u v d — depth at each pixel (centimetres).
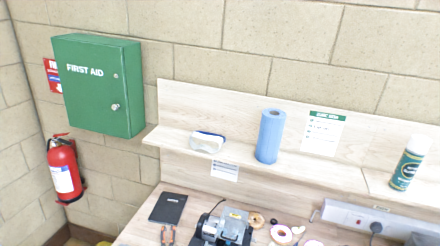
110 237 193.8
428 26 88.6
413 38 91.2
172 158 142.8
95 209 186.6
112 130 128.0
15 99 145.1
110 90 117.8
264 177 131.6
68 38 114.2
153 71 125.0
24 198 162.7
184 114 128.2
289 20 99.4
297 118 113.3
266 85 113.1
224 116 122.6
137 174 159.0
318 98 109.2
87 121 130.0
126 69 113.6
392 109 103.2
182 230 122.8
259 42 105.9
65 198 161.6
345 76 102.6
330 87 106.0
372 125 105.9
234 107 119.2
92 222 194.7
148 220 125.9
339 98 106.9
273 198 135.9
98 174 168.9
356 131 108.7
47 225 184.9
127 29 119.3
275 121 101.2
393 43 93.5
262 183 133.6
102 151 158.5
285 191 131.8
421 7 87.0
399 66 96.1
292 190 130.4
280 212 138.1
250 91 116.0
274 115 103.1
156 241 116.4
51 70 141.2
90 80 118.4
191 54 116.0
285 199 134.0
